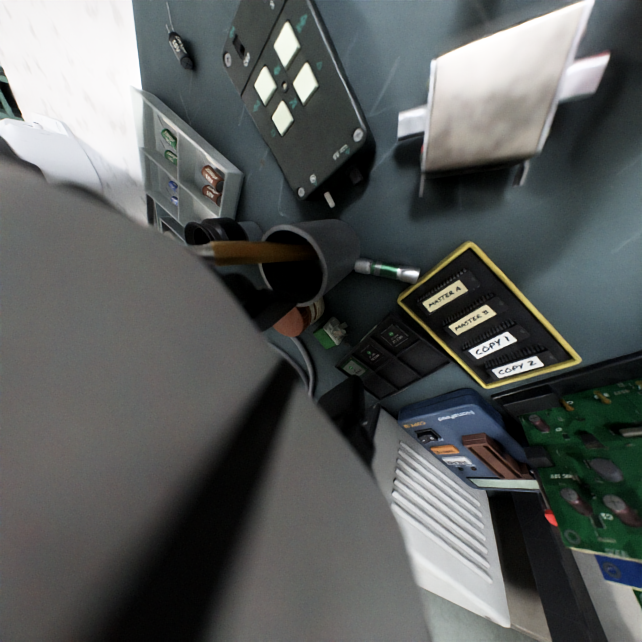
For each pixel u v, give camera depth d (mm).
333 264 114
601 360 125
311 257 135
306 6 83
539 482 155
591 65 66
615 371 120
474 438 175
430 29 86
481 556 181
